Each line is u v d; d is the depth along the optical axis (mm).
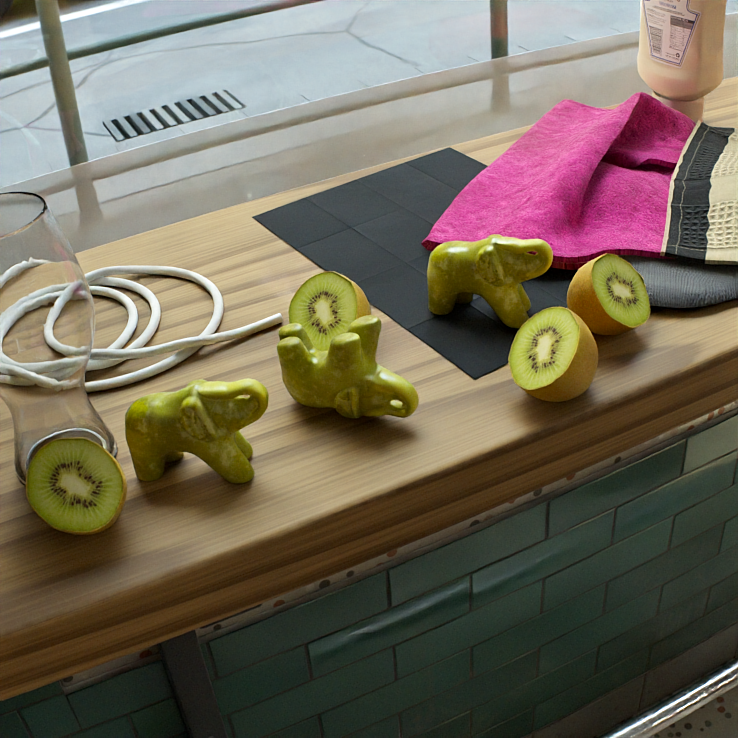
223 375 543
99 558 438
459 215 648
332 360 481
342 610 1057
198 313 596
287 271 627
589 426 503
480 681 1247
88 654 430
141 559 437
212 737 1007
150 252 662
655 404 519
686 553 1320
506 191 665
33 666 419
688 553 1322
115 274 632
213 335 560
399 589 1080
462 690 1240
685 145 683
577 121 754
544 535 1150
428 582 1096
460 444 484
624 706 1467
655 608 1356
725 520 1328
